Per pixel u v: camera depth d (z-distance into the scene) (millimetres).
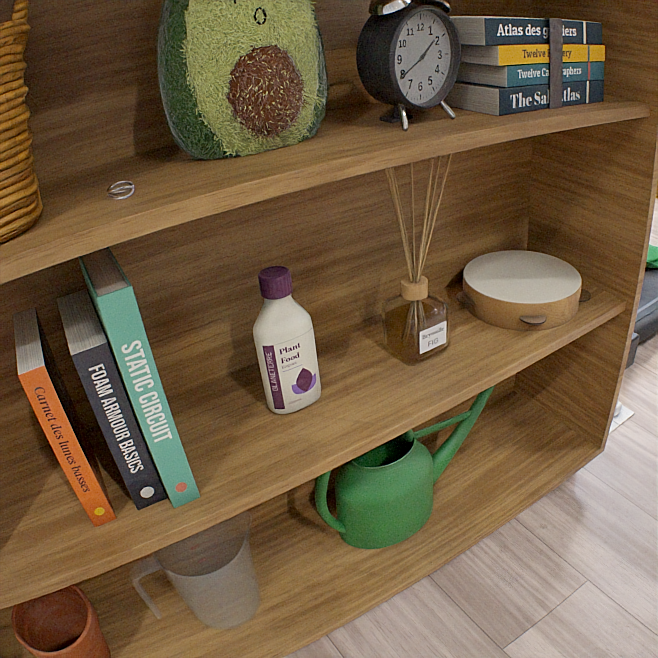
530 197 852
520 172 818
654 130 619
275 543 791
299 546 784
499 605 743
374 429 576
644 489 890
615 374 817
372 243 723
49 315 532
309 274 690
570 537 831
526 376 1007
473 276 762
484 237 832
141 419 441
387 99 488
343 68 597
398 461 721
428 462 763
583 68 567
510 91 523
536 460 889
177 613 688
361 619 748
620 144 673
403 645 704
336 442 563
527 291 715
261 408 619
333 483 877
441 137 458
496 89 516
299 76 431
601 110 558
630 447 984
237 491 514
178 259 589
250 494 510
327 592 713
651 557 765
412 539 780
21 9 283
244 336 675
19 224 335
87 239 337
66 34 427
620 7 579
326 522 739
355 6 570
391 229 730
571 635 677
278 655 634
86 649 539
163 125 520
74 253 336
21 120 311
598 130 695
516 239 875
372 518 733
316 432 579
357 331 742
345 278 722
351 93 616
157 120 514
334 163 413
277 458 549
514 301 695
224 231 605
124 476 473
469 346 691
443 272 815
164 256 579
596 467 954
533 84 536
